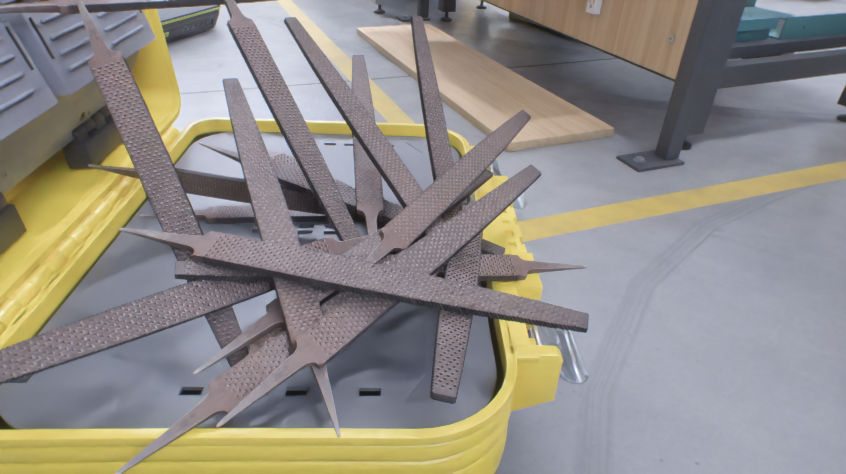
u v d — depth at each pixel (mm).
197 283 377
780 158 1061
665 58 983
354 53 1553
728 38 972
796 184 970
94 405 358
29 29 448
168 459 335
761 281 732
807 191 951
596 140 1104
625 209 875
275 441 329
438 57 1487
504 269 450
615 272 735
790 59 1066
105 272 472
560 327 345
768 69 1056
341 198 487
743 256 779
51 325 417
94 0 456
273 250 381
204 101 1196
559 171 981
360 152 545
